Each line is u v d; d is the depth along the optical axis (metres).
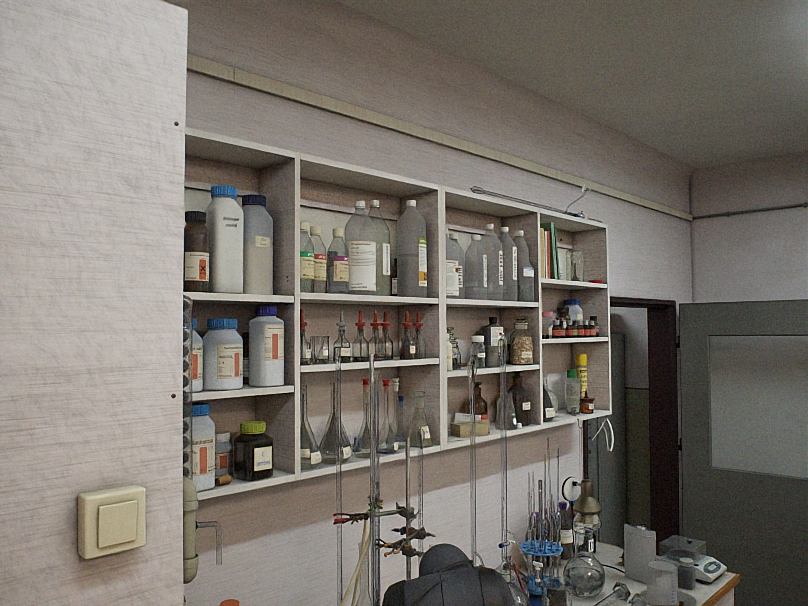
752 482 3.677
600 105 3.015
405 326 2.090
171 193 0.928
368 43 2.234
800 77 2.649
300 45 2.034
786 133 3.433
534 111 2.968
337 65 2.142
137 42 0.898
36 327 0.794
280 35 1.980
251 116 1.897
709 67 2.560
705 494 3.855
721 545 3.780
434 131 2.450
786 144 3.642
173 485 0.914
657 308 4.105
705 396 3.874
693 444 3.914
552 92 2.848
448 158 2.534
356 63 2.203
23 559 0.771
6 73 0.777
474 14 2.130
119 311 0.869
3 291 0.768
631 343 4.610
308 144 2.044
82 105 0.842
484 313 2.662
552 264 2.712
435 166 2.477
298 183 1.766
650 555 2.524
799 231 3.856
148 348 0.896
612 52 2.427
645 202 3.776
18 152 0.785
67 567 0.807
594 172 3.383
